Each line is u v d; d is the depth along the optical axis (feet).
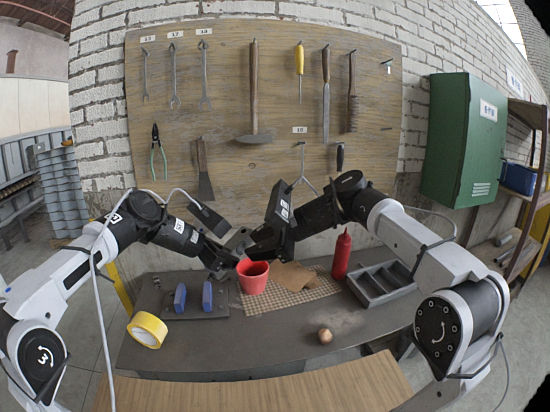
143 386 1.275
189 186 2.376
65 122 11.676
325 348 1.682
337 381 1.362
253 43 1.803
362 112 2.350
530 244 3.246
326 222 1.174
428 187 2.760
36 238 8.397
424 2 1.842
